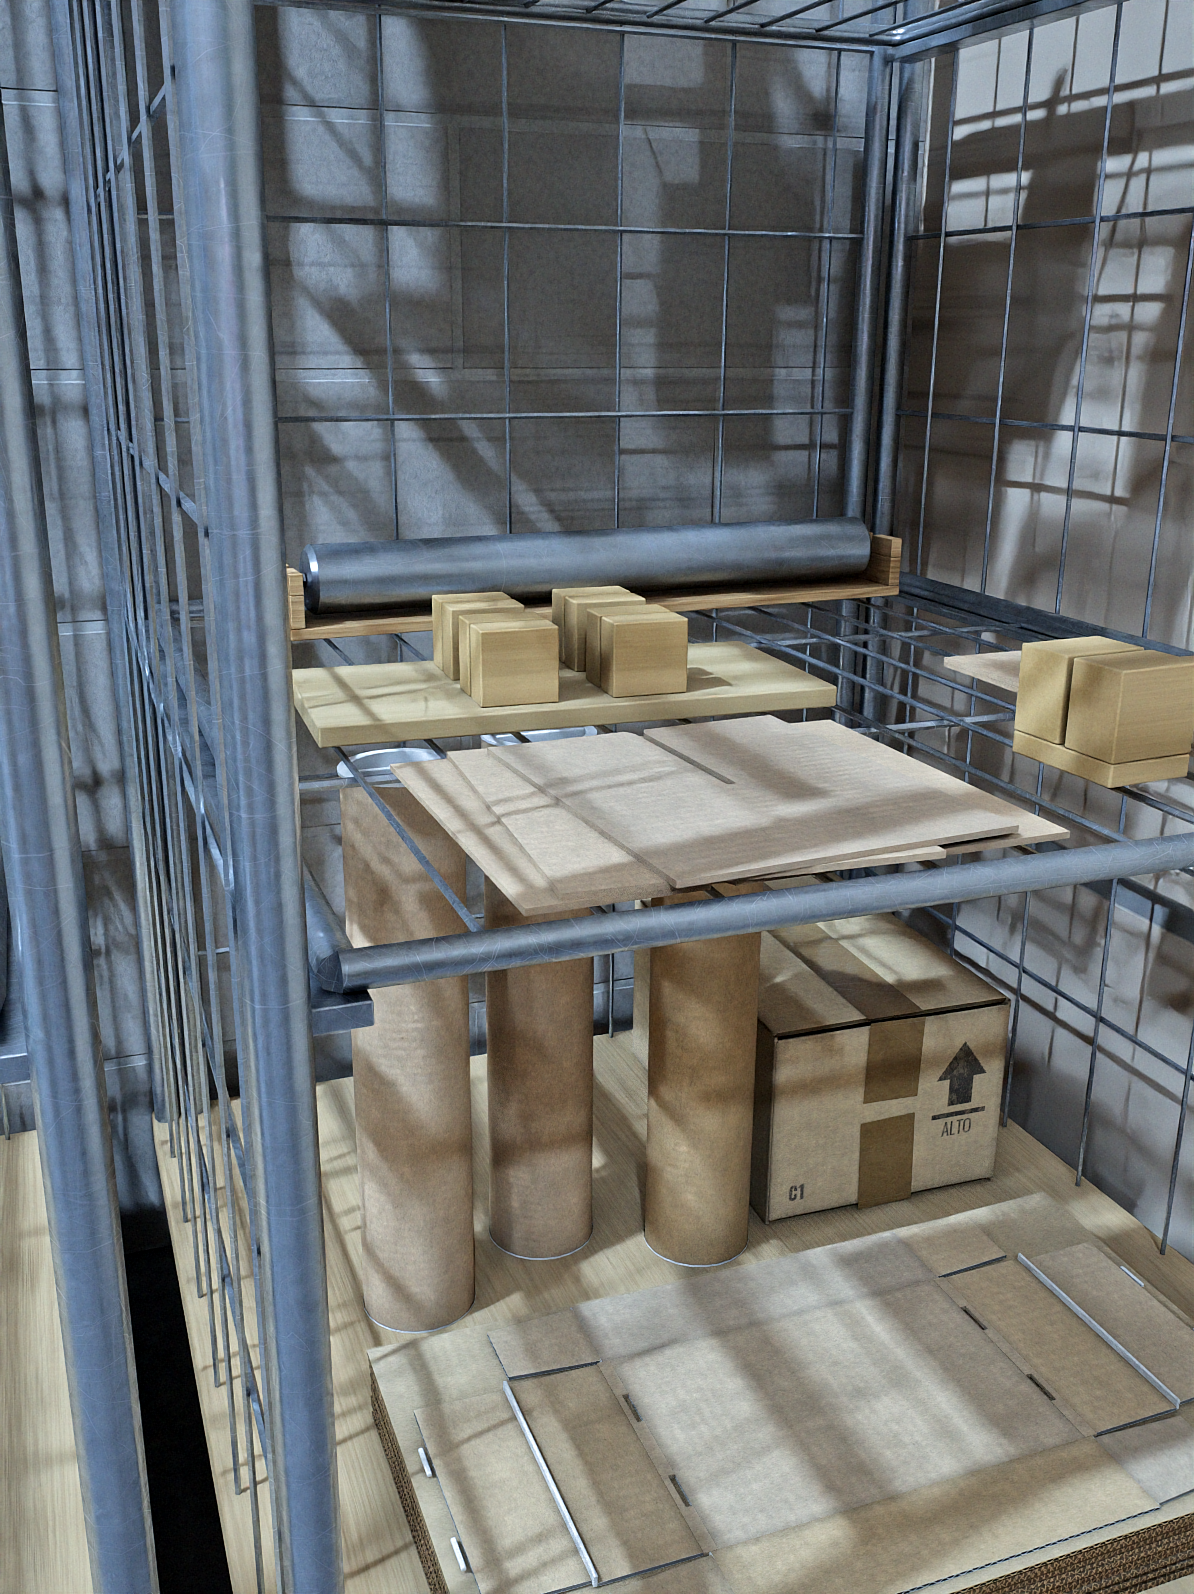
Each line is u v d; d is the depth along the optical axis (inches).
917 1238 41.31
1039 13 41.66
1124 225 44.19
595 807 24.89
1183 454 42.88
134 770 47.04
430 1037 37.82
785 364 53.78
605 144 49.21
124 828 50.03
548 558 42.45
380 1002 37.44
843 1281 39.42
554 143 48.61
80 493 46.50
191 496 47.72
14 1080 18.48
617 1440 33.72
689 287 51.66
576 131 48.75
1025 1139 50.22
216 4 14.97
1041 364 48.41
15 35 42.36
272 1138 18.95
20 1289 42.06
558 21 47.55
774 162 51.46
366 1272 40.68
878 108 49.90
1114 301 44.92
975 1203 46.51
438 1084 38.33
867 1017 44.34
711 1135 41.98
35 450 15.86
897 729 33.52
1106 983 48.51
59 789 16.75
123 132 25.76
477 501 51.15
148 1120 53.38
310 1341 19.98
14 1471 35.37
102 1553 19.83
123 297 30.08
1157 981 46.20
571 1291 42.13
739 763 27.47
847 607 55.08
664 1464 33.02
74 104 39.08
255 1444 36.28
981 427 51.79
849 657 55.65
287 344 47.43
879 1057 44.61
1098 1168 49.87
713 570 44.72
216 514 16.62
